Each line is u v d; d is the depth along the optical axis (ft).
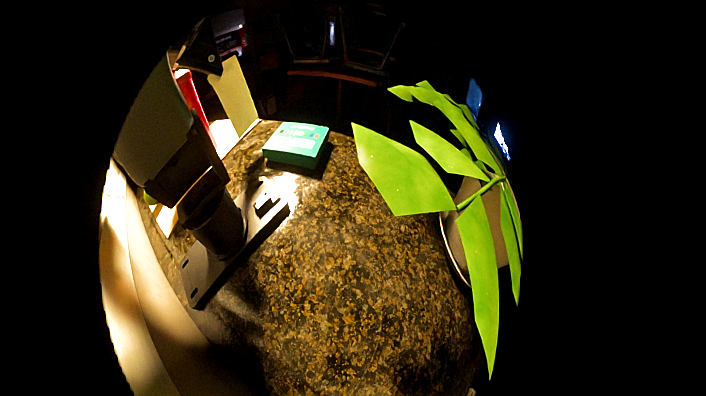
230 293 0.519
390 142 0.240
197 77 4.714
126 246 0.273
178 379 0.185
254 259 0.570
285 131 0.799
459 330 0.393
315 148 0.706
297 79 9.959
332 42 16.459
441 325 0.420
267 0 3.633
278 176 0.748
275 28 6.896
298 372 0.412
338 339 0.447
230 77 0.479
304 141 0.739
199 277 0.511
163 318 0.305
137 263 0.339
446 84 7.513
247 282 0.534
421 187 0.190
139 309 0.191
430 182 0.185
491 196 0.214
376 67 2.145
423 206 0.185
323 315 0.480
